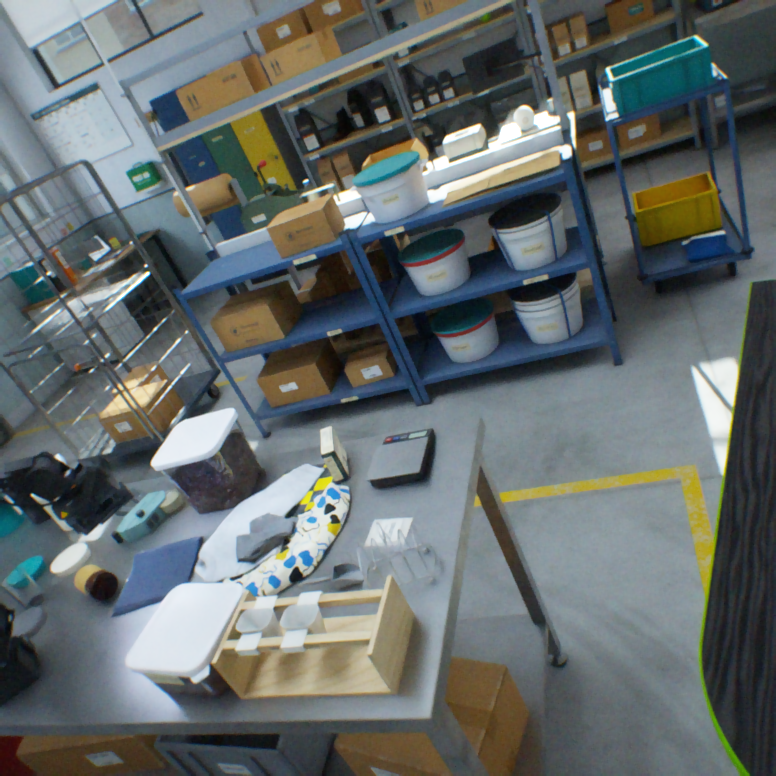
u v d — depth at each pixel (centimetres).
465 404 331.8
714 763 160.8
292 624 111.8
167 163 346.4
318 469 163.1
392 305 325.9
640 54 507.3
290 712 108.3
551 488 259.6
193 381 450.1
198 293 333.5
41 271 335.3
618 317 344.4
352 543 136.8
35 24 591.7
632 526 229.3
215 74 318.2
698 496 229.1
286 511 151.5
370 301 316.2
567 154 282.7
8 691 136.6
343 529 141.6
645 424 269.4
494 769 149.0
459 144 334.9
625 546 223.5
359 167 601.5
